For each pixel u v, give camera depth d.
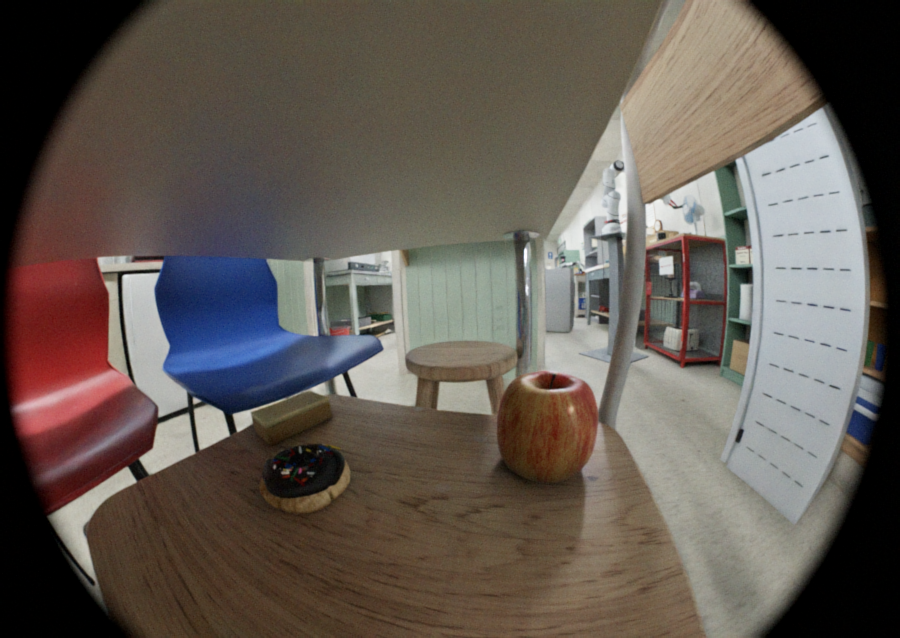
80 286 0.148
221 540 0.077
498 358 0.499
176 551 0.052
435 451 0.196
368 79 0.101
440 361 0.501
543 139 0.172
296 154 0.167
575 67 0.085
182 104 0.058
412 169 0.233
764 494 0.231
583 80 0.094
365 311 3.990
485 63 0.093
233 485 0.126
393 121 0.148
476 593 0.074
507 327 1.596
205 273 0.518
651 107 0.123
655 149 0.142
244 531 0.090
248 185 0.194
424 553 0.099
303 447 0.162
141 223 0.158
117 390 0.196
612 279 1.851
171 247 0.284
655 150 0.142
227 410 0.243
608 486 0.129
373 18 0.057
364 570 0.085
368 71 0.094
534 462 0.135
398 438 0.217
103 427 0.102
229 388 0.290
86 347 0.165
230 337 0.581
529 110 0.135
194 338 0.468
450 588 0.078
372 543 0.104
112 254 0.179
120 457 0.093
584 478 0.142
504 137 0.174
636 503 0.106
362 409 0.277
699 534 0.284
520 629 0.052
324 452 0.159
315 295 0.727
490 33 0.070
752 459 0.331
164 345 0.865
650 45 0.086
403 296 1.771
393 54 0.084
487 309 1.616
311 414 0.230
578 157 0.194
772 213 0.266
